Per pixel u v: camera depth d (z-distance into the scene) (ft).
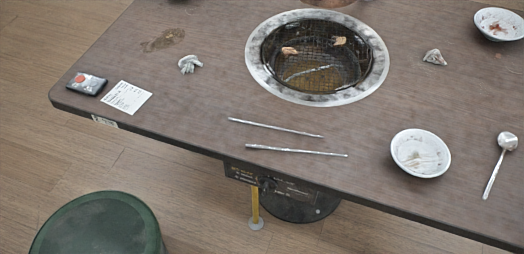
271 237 5.004
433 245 4.937
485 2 8.025
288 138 3.044
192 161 5.696
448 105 3.248
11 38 7.347
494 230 2.590
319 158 2.933
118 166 5.648
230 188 5.429
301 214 5.150
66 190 5.411
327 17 3.948
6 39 7.329
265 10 4.027
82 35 7.398
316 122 3.140
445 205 2.699
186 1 4.120
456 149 2.981
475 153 2.959
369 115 3.184
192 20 3.928
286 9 4.037
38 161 5.697
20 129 6.050
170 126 3.116
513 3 8.005
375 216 5.174
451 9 4.038
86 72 3.483
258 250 4.902
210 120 3.153
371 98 3.295
